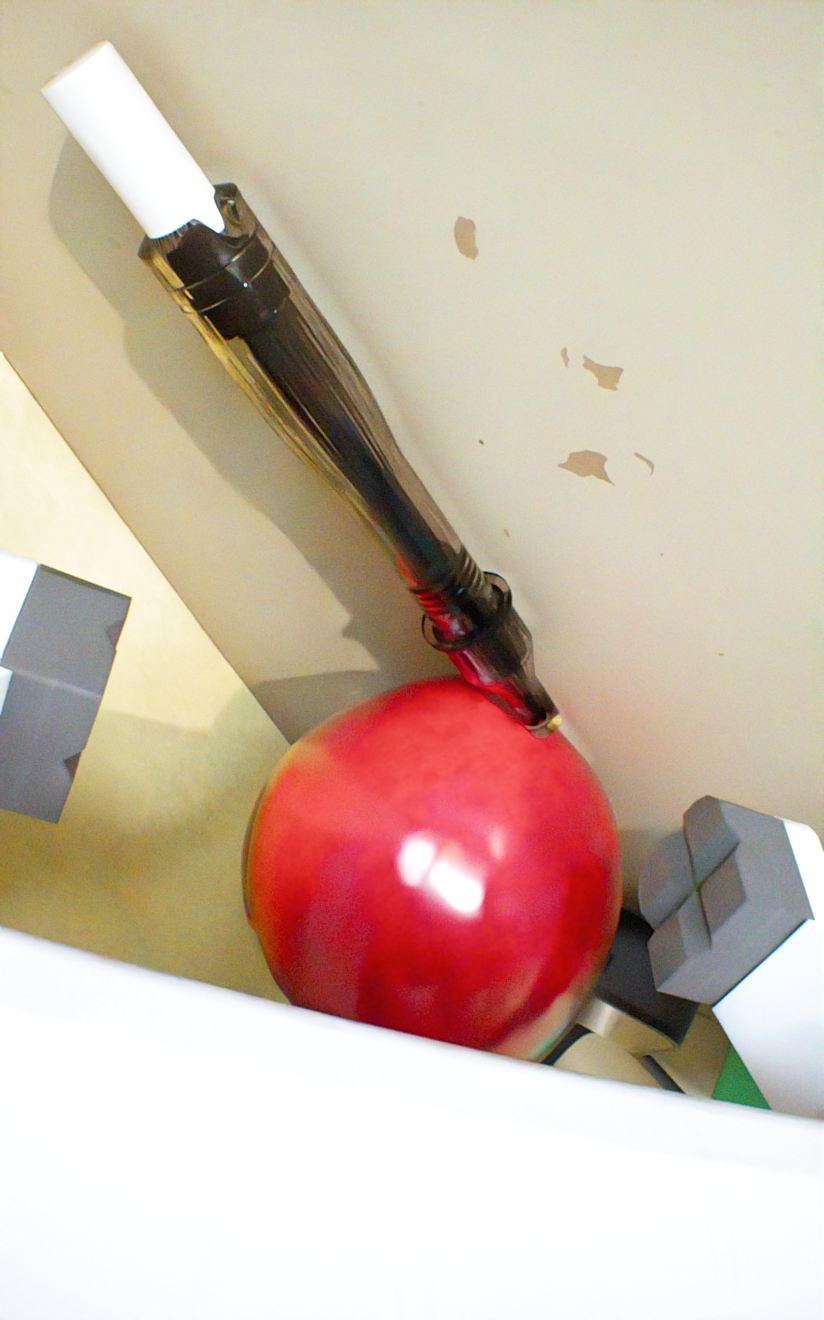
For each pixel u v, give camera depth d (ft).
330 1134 0.216
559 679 0.617
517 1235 0.217
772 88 0.264
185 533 0.728
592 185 0.323
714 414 0.379
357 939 0.560
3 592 0.329
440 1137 0.226
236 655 0.886
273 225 0.417
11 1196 0.180
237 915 1.052
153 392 0.585
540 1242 0.218
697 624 0.496
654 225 0.324
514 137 0.323
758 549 0.428
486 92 0.313
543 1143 0.236
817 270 0.305
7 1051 0.199
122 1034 0.213
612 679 0.583
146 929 0.940
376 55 0.322
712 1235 0.236
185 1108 0.207
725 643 0.497
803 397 0.349
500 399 0.436
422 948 0.551
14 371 0.666
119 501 0.742
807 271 0.307
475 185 0.348
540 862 0.567
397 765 0.581
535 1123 0.239
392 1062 0.238
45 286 0.548
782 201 0.292
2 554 0.341
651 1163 0.244
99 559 0.775
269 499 0.620
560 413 0.424
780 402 0.357
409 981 0.553
